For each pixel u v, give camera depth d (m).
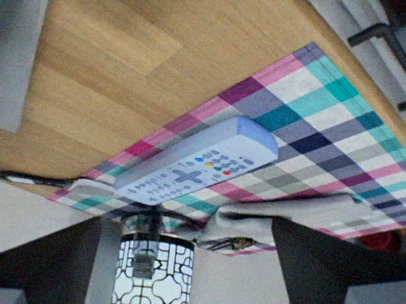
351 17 0.339
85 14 0.186
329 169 0.328
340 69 0.209
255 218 0.436
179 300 0.437
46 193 0.459
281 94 0.235
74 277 0.090
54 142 0.324
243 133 0.245
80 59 0.219
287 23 0.182
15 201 0.447
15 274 0.067
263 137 0.257
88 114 0.277
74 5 0.180
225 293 0.667
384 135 0.268
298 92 0.231
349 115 0.249
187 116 0.268
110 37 0.201
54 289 0.075
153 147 0.316
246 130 0.248
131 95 0.251
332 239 0.094
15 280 0.066
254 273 0.747
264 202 0.410
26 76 0.220
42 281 0.069
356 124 0.258
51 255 0.080
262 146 0.255
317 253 0.083
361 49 0.316
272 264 0.803
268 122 0.266
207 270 0.654
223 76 0.225
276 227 0.119
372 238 1.054
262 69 0.216
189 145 0.279
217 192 0.399
